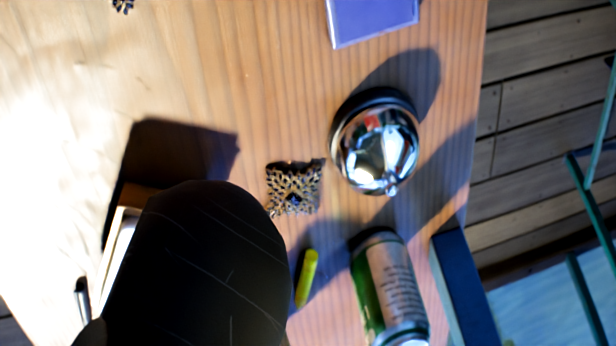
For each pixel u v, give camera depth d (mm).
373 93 545
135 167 549
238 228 84
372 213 658
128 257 84
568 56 1825
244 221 85
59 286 627
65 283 626
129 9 451
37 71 463
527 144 2041
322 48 513
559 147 2093
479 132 1952
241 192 90
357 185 559
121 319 79
